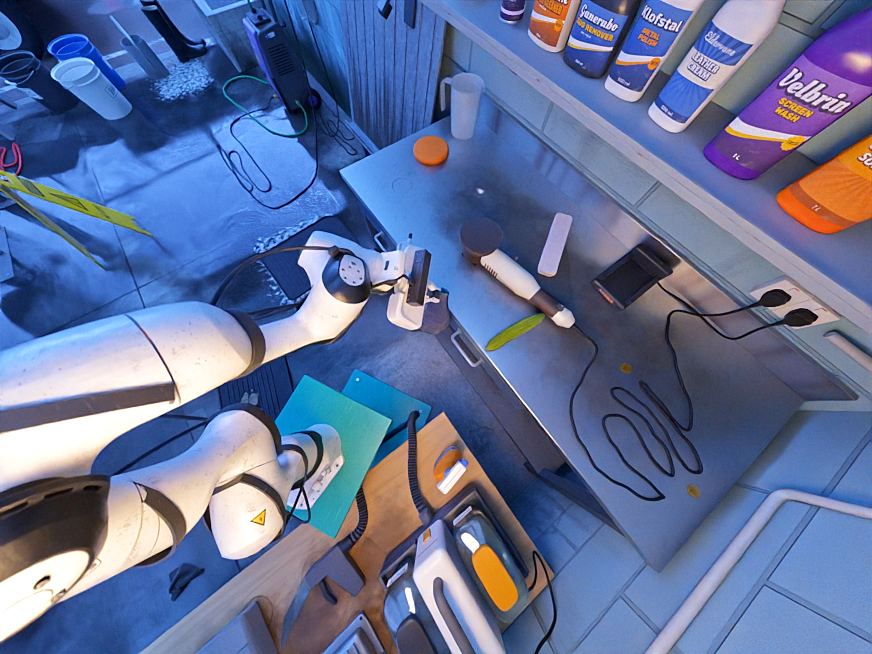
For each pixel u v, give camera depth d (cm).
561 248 83.7
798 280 42.2
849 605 41.4
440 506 85.5
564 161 88.7
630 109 54.5
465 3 68.8
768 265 62.8
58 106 237.8
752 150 44.1
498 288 82.0
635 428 67.5
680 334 76.9
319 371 161.2
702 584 53.4
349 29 134.7
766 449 71.0
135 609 123.4
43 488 20.4
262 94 252.0
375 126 156.8
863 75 33.6
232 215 202.2
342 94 224.1
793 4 43.1
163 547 35.5
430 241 88.1
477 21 65.9
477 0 69.4
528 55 61.0
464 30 66.2
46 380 20.7
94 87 218.8
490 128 106.8
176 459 40.6
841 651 38.5
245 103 247.4
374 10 115.1
